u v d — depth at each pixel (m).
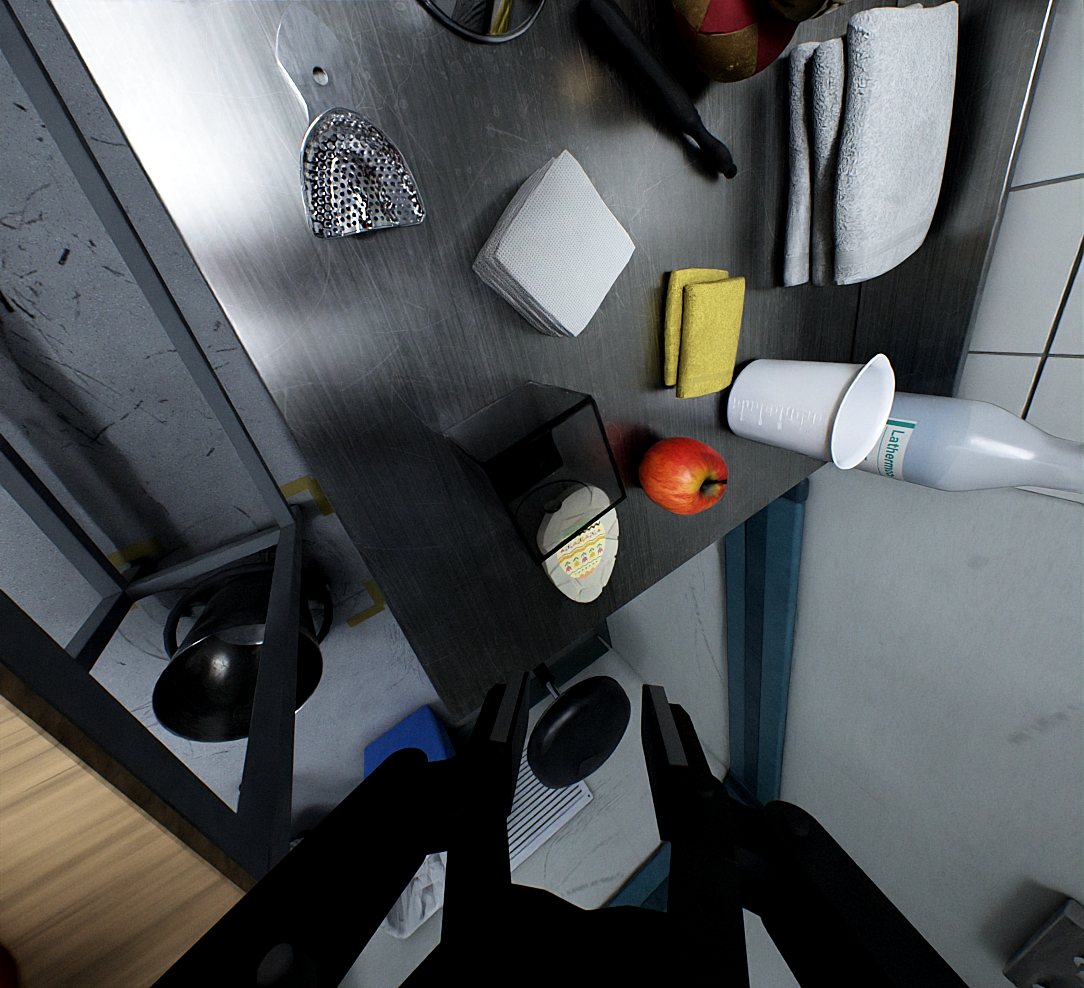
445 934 0.062
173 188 0.171
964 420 0.325
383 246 0.215
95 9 0.148
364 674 1.331
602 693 1.087
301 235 0.197
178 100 0.164
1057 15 0.298
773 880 0.084
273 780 0.412
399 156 0.197
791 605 0.752
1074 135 0.312
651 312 0.319
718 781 0.097
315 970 0.067
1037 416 0.390
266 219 0.189
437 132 0.212
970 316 0.391
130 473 0.888
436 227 0.225
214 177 0.176
